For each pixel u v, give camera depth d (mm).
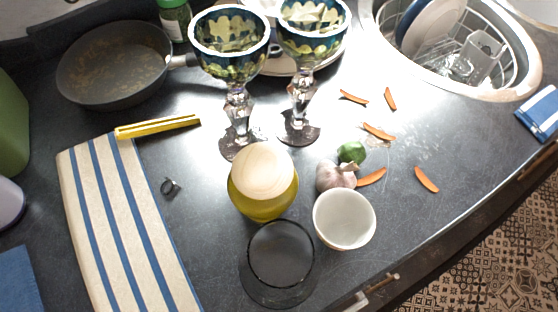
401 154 474
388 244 399
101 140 448
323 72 562
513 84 681
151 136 470
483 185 452
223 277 368
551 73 611
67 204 392
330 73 561
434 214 424
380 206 427
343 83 550
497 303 1180
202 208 413
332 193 365
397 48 787
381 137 486
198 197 421
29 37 503
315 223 339
